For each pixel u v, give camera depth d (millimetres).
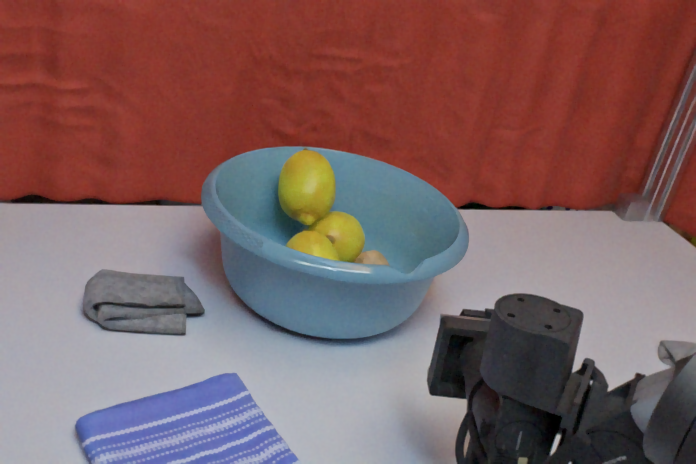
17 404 841
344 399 940
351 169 1181
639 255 1397
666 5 1368
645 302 1264
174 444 819
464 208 2231
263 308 994
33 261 1055
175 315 992
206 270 1111
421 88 1309
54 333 944
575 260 1339
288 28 1187
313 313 971
